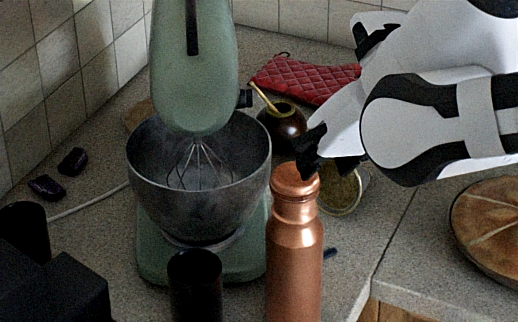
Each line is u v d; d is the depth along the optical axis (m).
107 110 1.771
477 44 0.840
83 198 1.549
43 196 1.541
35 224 1.408
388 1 1.832
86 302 1.202
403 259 1.395
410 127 0.780
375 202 1.509
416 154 0.781
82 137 1.699
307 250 1.191
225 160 1.453
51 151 1.660
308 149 1.055
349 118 0.986
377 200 1.513
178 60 1.209
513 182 1.445
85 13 1.663
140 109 1.719
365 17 0.988
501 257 1.310
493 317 1.291
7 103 1.514
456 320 1.322
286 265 1.204
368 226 1.461
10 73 1.504
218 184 1.454
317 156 1.064
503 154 0.717
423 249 1.411
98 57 1.734
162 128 1.432
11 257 1.125
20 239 1.336
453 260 1.388
